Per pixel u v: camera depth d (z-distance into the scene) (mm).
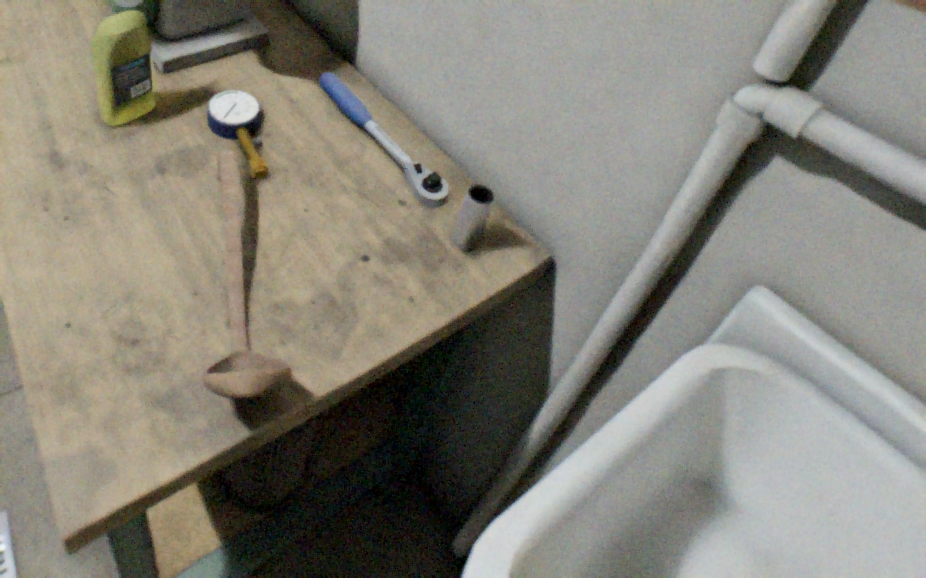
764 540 465
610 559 448
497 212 731
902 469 406
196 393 537
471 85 757
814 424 436
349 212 725
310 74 942
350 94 867
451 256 676
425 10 803
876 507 415
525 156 701
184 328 591
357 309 618
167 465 484
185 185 749
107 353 564
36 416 510
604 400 664
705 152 485
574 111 627
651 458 434
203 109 866
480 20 720
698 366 453
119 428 507
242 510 883
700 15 490
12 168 752
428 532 1006
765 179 469
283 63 962
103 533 464
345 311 615
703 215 521
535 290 728
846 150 394
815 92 426
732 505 479
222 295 625
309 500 900
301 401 536
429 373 831
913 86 378
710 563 453
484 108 745
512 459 791
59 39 984
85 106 857
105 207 713
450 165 795
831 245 437
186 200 729
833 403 435
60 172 753
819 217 440
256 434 511
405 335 594
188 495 896
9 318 586
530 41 660
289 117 861
